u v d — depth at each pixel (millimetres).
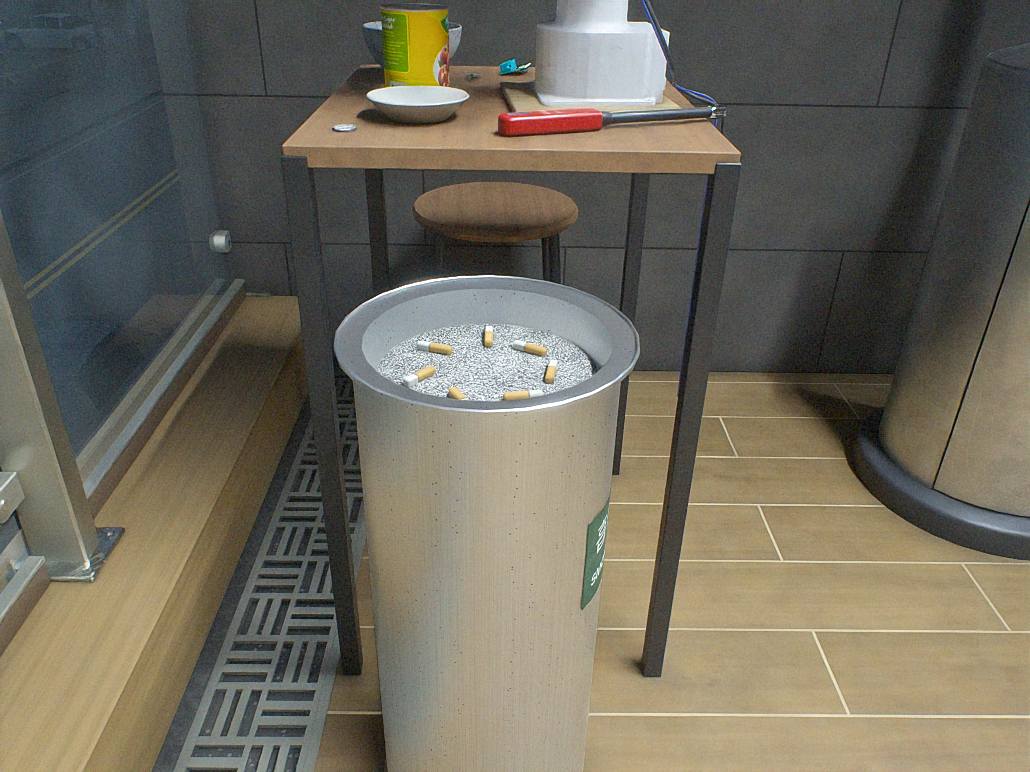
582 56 893
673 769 1012
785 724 1071
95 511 1134
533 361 727
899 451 1476
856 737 1056
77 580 1025
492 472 623
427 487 641
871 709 1094
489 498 635
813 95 1605
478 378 698
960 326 1307
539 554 676
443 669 738
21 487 987
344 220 1724
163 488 1197
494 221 1429
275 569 1306
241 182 1682
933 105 1616
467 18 1532
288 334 1643
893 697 1112
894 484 1453
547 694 771
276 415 1495
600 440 667
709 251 826
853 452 1610
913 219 1731
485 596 685
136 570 1047
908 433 1447
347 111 910
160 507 1159
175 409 1388
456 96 896
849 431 1695
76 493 1019
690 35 1549
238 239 1743
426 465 630
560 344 757
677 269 1783
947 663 1165
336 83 1588
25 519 1014
